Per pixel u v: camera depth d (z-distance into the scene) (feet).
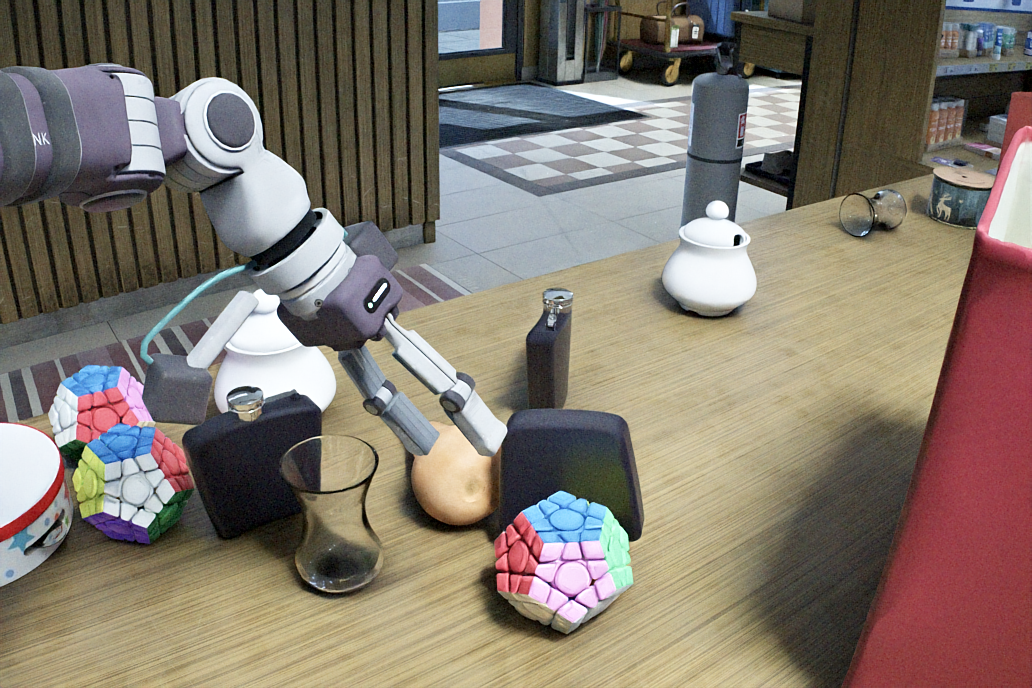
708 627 1.693
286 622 1.681
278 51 8.216
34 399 6.988
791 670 1.583
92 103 0.935
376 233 1.361
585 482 1.795
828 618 1.705
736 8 19.656
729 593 1.780
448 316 2.928
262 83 8.211
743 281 2.879
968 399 1.149
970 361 1.128
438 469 1.866
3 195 0.789
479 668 1.595
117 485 1.757
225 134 1.113
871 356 2.730
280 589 1.765
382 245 1.368
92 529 1.895
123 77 1.006
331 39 8.442
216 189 1.196
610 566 1.601
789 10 9.713
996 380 1.114
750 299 3.099
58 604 1.670
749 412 2.423
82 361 7.605
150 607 1.689
